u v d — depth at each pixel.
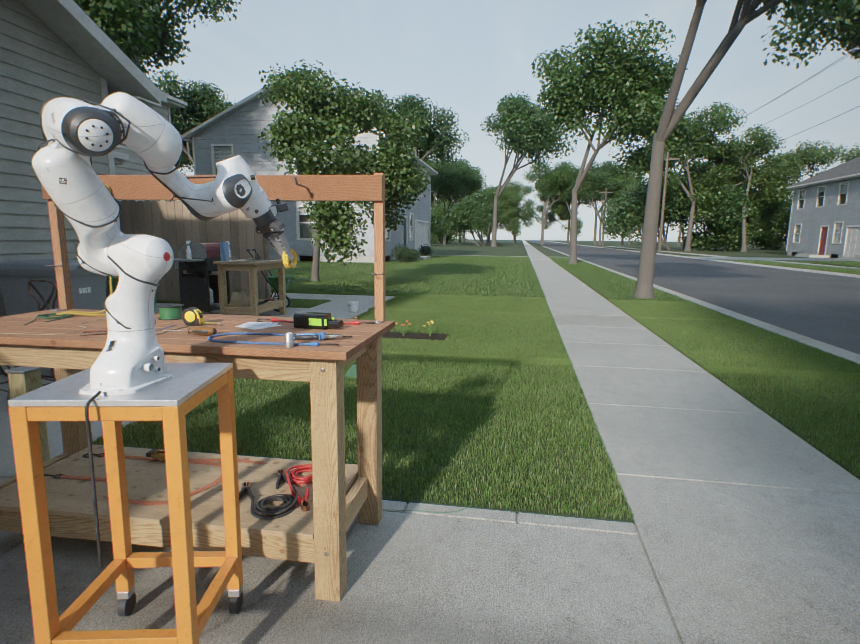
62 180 1.203
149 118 1.282
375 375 2.205
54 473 2.256
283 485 2.161
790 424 3.633
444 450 3.101
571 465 2.932
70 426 2.480
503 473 2.830
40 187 5.013
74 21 4.958
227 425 1.658
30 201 4.916
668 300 10.780
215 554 1.744
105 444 1.656
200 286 7.918
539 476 2.760
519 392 4.311
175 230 9.471
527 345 6.171
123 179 2.294
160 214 9.468
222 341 1.756
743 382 4.712
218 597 1.572
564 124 26.119
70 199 1.230
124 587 1.737
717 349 6.029
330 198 2.164
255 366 1.748
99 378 1.334
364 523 2.322
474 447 3.186
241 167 1.567
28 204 4.908
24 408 1.275
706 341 6.527
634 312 9.080
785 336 6.938
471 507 2.485
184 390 1.363
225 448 1.670
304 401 3.987
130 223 9.596
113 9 17.140
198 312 2.078
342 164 11.687
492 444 3.195
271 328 2.038
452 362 5.237
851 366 5.363
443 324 7.530
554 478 2.766
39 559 1.339
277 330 1.997
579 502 2.513
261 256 9.298
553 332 7.074
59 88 5.186
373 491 2.291
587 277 16.730
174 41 22.973
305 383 4.505
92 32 5.107
